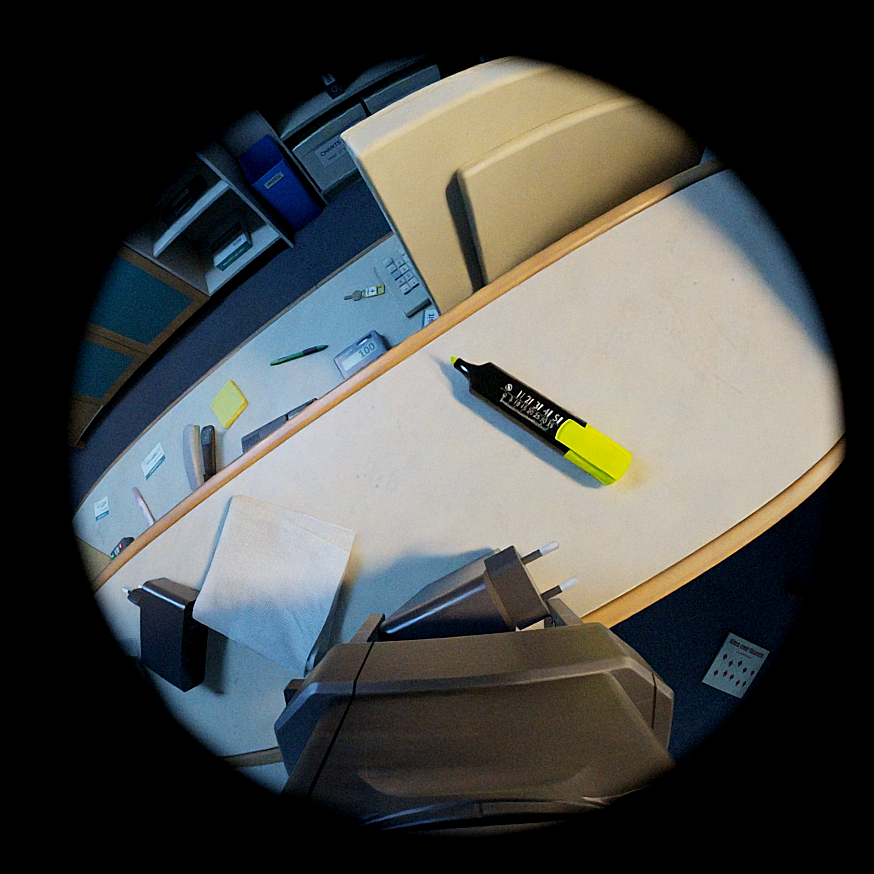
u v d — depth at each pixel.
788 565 1.022
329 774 0.059
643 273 0.229
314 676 0.093
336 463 0.261
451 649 0.103
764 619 1.016
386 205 0.256
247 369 0.717
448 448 0.243
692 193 0.227
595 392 0.226
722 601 1.064
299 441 0.271
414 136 0.212
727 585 1.068
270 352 0.708
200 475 0.658
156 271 1.361
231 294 1.758
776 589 1.021
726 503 0.198
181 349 1.794
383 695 0.086
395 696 0.085
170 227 1.327
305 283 1.641
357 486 0.255
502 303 0.249
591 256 0.239
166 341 1.795
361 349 0.631
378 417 0.259
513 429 0.234
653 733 0.063
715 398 0.207
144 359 1.721
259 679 0.252
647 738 0.061
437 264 0.344
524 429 0.221
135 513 0.748
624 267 0.232
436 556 0.234
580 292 0.237
